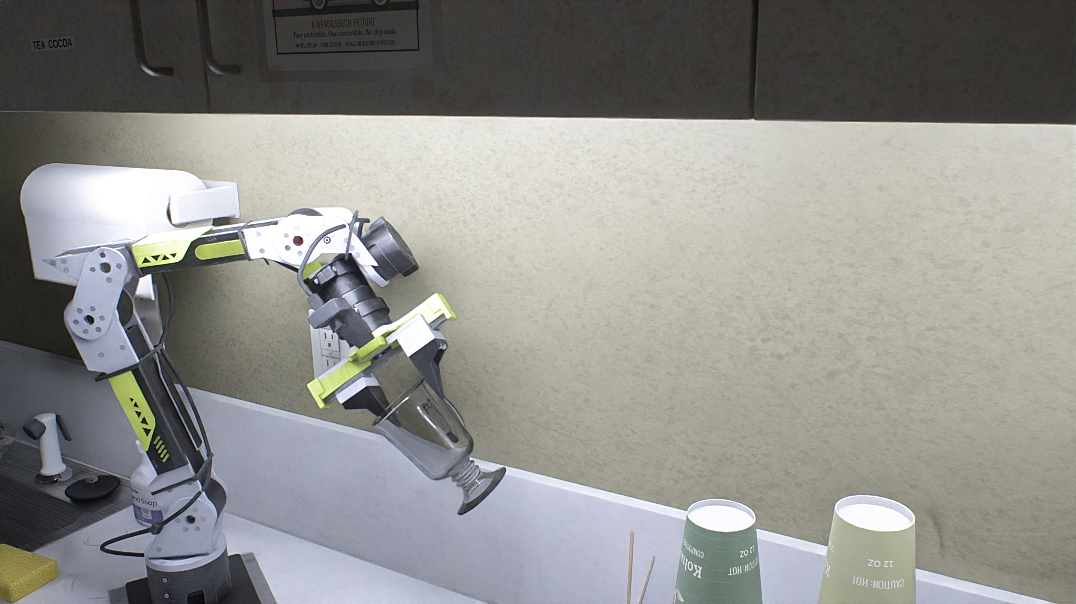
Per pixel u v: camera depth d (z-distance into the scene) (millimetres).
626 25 555
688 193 884
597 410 997
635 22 552
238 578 1133
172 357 1389
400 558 1190
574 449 1026
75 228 1209
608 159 921
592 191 939
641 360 954
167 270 968
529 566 1075
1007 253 747
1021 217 736
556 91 591
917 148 766
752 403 898
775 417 888
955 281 773
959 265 769
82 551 1262
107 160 1364
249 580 1128
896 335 809
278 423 1260
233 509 1361
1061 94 444
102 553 1256
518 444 1067
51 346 1568
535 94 600
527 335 1025
